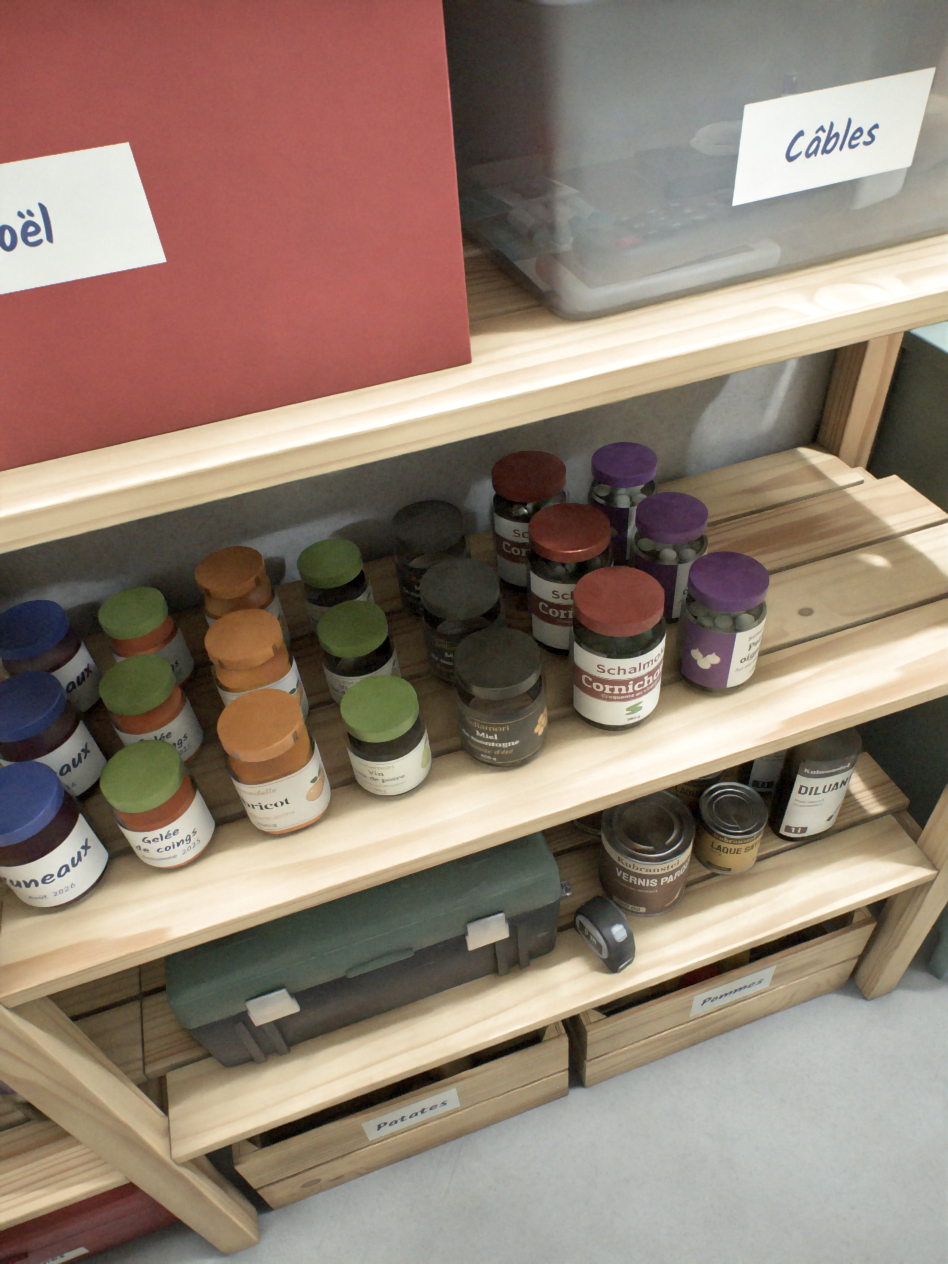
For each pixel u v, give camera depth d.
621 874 0.952
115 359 0.378
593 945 0.949
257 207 0.357
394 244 0.384
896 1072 1.180
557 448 0.902
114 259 0.352
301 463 0.398
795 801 0.990
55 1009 0.683
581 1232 1.078
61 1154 0.863
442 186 0.375
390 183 0.367
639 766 0.685
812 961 1.152
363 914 0.831
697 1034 1.199
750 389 0.932
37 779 0.597
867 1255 1.037
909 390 0.969
